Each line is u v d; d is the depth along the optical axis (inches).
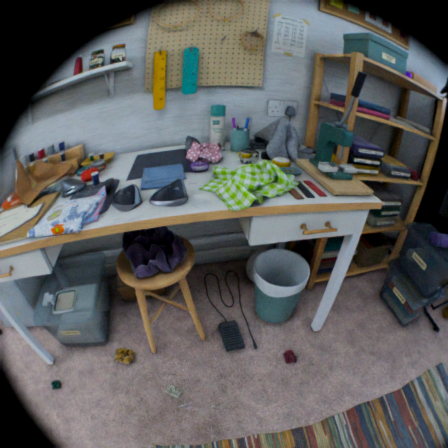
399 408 33.97
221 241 59.19
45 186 25.40
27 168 28.34
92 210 22.00
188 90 33.51
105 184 25.42
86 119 31.59
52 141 30.91
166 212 22.79
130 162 34.29
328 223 28.73
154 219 22.05
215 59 31.52
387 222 51.33
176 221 22.92
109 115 33.07
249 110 40.78
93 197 23.85
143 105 34.32
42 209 22.32
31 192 24.78
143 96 33.15
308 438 31.31
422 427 29.63
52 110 26.80
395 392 36.79
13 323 24.77
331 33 31.08
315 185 29.59
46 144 30.59
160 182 27.53
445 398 33.42
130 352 40.01
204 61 31.30
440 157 50.13
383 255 59.63
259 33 28.58
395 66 27.23
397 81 34.96
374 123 47.85
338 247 54.19
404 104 42.99
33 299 36.33
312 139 45.51
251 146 40.16
